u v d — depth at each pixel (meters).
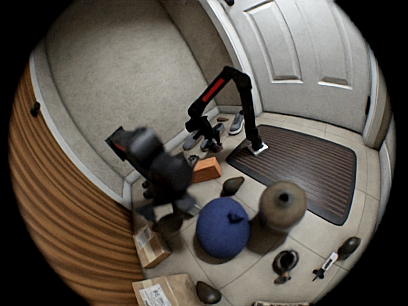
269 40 0.410
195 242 0.352
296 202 0.175
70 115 0.481
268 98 0.734
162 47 0.726
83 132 0.591
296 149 0.449
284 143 0.517
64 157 0.304
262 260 0.203
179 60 0.847
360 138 0.193
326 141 0.360
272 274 0.145
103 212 0.387
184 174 0.212
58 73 0.273
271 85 0.638
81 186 0.345
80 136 0.551
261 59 0.553
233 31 0.498
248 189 0.445
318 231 0.163
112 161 0.793
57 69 0.247
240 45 0.560
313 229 0.181
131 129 0.826
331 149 0.315
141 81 0.752
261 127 0.712
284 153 0.474
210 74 0.928
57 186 0.186
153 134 0.210
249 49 0.558
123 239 0.364
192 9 0.451
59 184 0.203
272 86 0.637
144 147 0.194
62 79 0.328
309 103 0.475
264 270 0.171
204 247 0.240
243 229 0.249
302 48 0.294
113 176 0.746
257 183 0.445
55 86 0.295
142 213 0.213
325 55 0.208
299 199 0.177
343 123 0.307
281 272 0.135
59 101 0.355
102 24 0.329
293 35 0.276
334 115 0.349
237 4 0.315
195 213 0.449
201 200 0.510
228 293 0.141
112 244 0.278
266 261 0.194
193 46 0.790
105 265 0.152
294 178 0.360
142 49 0.650
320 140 0.389
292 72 0.450
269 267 0.171
